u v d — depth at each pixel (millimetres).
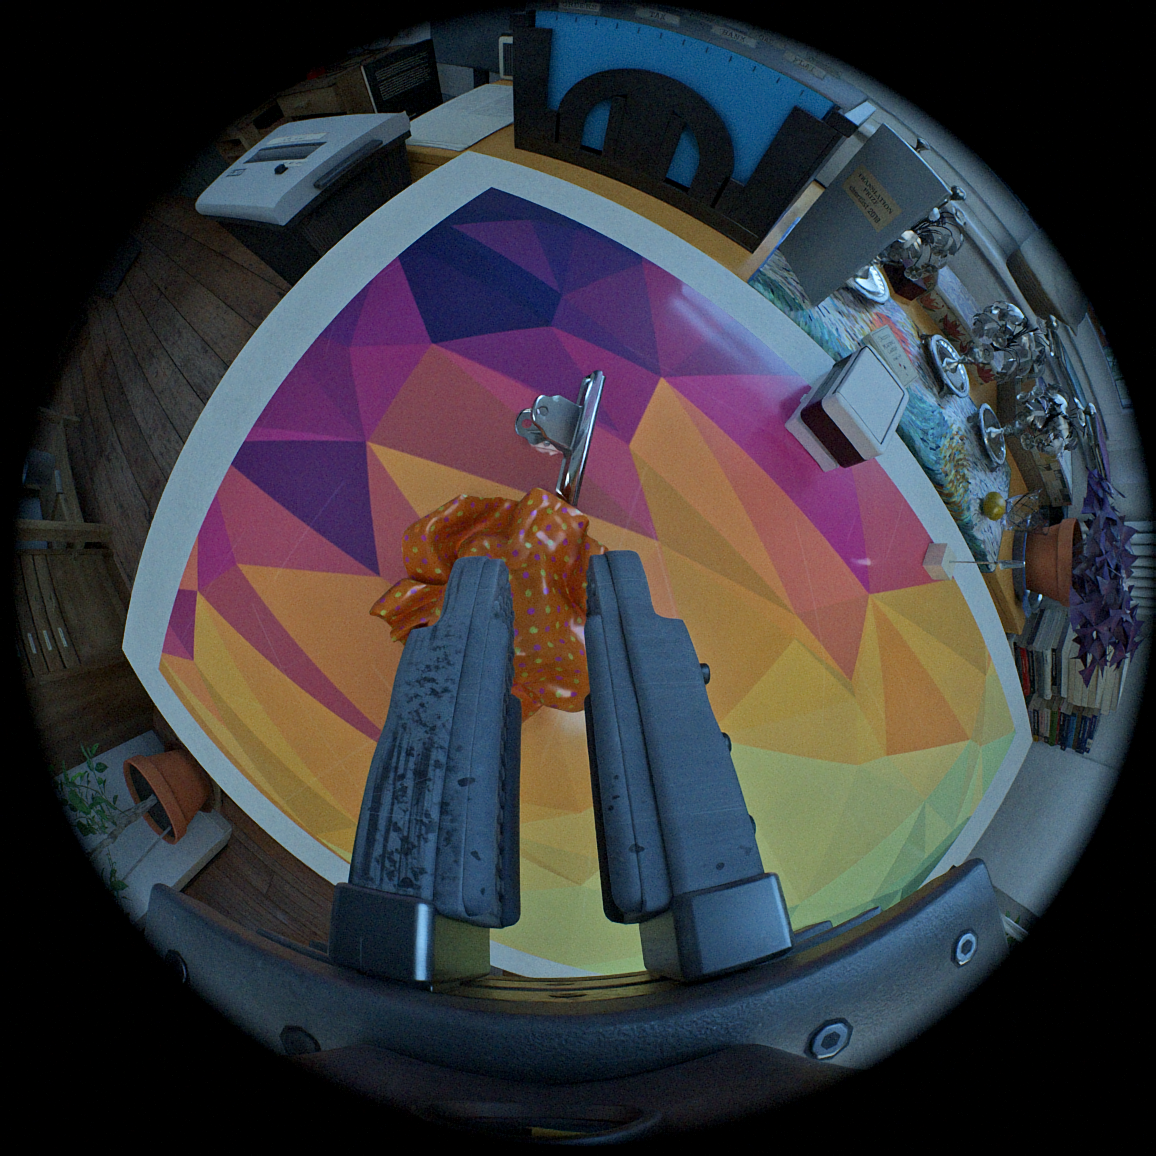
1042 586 373
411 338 230
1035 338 295
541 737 247
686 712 51
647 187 345
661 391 247
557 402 216
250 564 223
